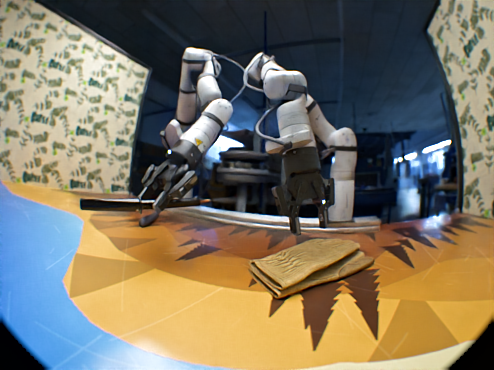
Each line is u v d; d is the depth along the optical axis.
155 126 5.377
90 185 0.838
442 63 0.526
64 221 0.316
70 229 0.290
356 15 2.457
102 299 0.129
